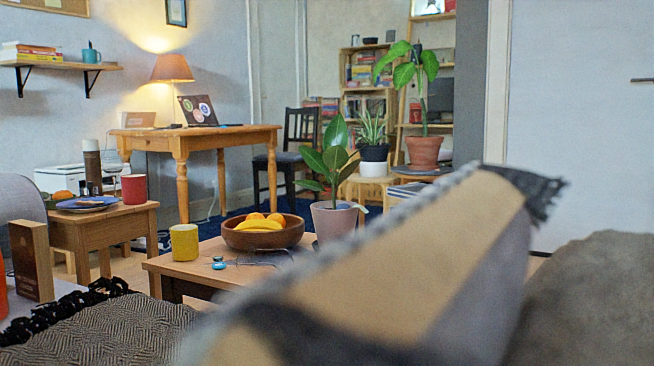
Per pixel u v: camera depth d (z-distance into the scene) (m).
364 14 4.480
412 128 4.390
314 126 3.997
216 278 1.270
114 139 3.054
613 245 0.550
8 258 1.326
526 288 0.611
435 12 4.134
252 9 4.079
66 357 0.803
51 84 2.692
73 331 0.889
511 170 0.473
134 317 0.943
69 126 2.796
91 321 0.932
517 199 0.450
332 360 0.153
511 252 0.366
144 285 2.382
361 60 4.356
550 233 2.674
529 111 2.642
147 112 3.063
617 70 2.403
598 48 2.432
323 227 1.435
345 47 4.325
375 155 2.825
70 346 0.841
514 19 2.617
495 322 0.304
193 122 3.234
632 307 0.377
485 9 2.684
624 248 0.534
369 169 2.845
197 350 0.167
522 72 2.633
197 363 0.169
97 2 2.895
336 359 0.154
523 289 0.392
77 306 0.982
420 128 4.350
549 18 2.528
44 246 1.064
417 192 1.290
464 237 0.329
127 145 2.977
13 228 1.085
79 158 2.862
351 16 4.552
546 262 0.619
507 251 0.362
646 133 2.377
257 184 3.898
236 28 3.950
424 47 4.227
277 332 0.168
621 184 2.463
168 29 3.360
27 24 2.563
